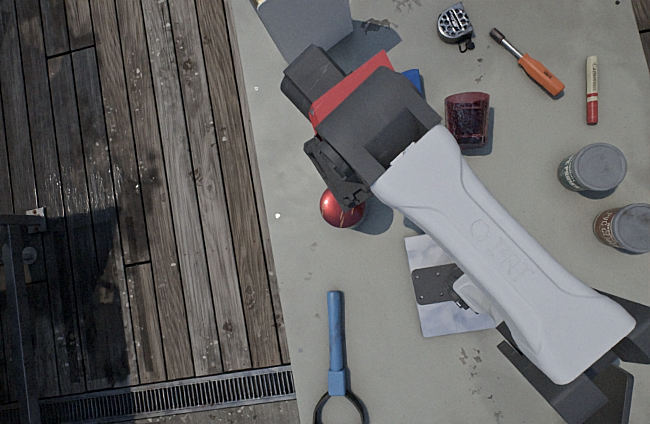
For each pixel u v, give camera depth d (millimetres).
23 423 1561
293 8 573
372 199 719
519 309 225
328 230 727
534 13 697
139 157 1737
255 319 1618
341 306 715
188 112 1716
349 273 717
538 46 692
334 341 688
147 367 1674
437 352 687
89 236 1750
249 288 1630
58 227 1775
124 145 1752
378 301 706
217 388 1627
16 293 1603
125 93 1766
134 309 1698
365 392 700
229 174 1672
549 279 222
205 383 1643
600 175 597
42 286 1769
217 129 1692
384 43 733
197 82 1718
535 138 684
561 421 652
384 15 736
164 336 1671
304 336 722
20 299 1615
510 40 700
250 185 1656
